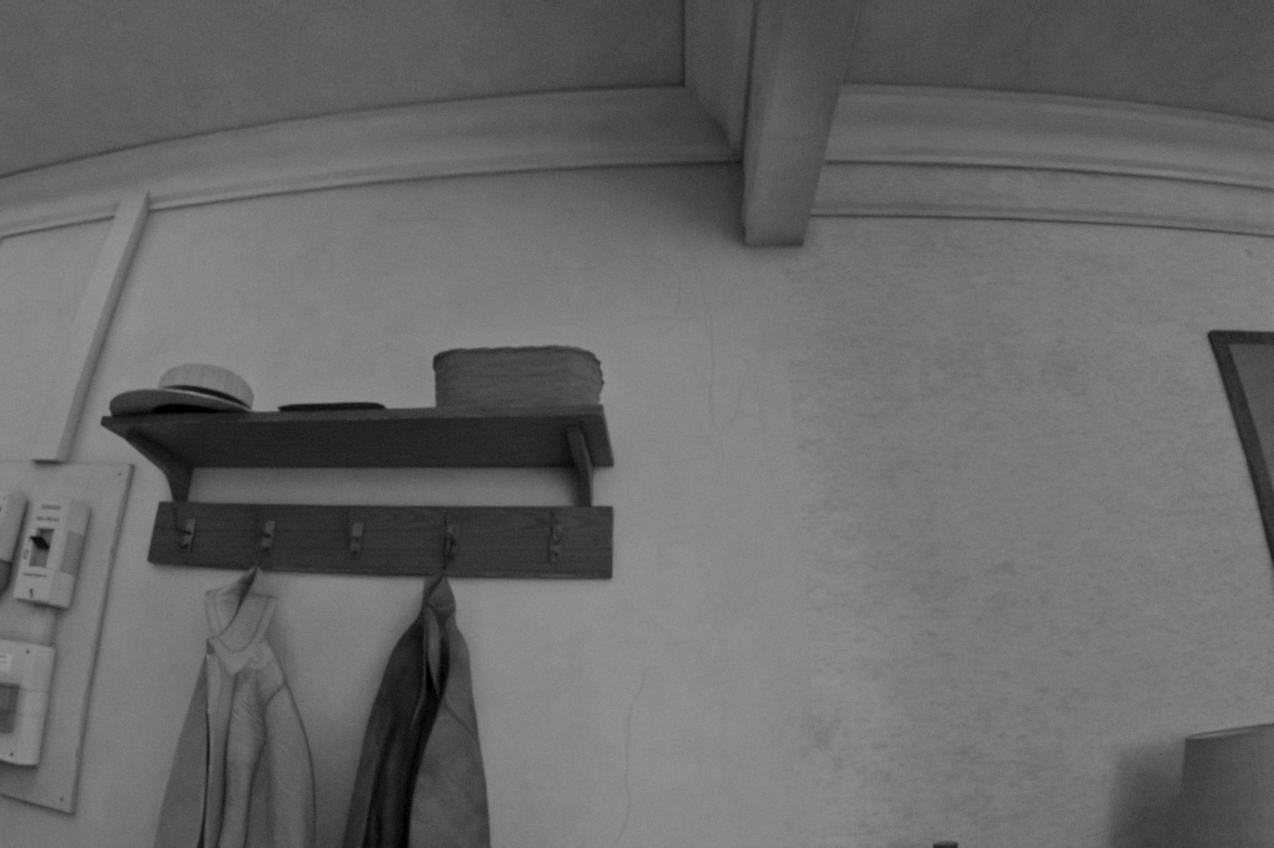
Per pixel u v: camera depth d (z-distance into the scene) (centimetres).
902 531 123.1
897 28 134.9
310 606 126.7
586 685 117.6
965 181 152.7
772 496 127.9
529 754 113.7
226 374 122.3
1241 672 105.3
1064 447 126.1
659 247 151.3
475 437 120.4
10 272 170.6
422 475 135.2
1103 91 142.5
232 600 117.8
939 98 149.5
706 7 130.6
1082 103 145.5
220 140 164.2
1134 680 107.9
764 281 145.8
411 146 164.3
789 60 104.3
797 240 147.1
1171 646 109.2
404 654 112.8
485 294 150.3
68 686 121.6
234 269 160.3
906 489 126.0
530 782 111.9
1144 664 108.7
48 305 163.5
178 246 165.6
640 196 157.3
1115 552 117.2
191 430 120.2
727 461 131.2
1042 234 145.5
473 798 100.7
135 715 120.2
